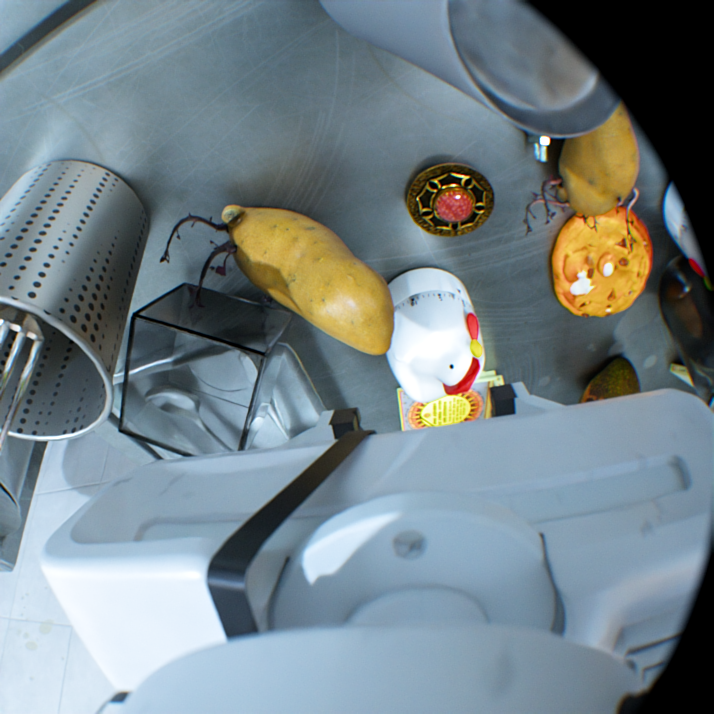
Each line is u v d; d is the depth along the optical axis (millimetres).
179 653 99
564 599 59
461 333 258
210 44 190
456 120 199
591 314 267
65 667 787
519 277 277
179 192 272
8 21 164
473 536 70
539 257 258
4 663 867
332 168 245
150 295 347
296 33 178
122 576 96
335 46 180
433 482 102
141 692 52
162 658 103
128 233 256
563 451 90
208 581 83
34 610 904
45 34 182
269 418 457
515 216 239
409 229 269
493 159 211
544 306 292
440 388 285
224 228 271
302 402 430
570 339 311
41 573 950
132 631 103
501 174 218
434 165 227
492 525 68
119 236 246
